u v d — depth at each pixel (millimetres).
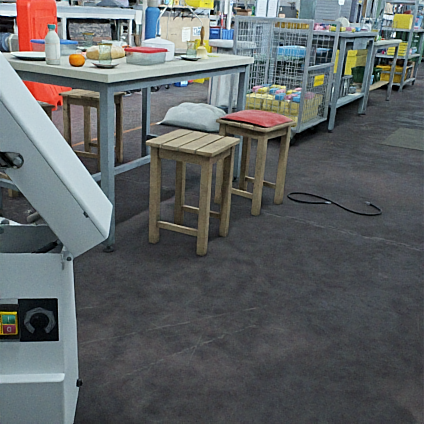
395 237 2539
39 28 4842
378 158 3965
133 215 2610
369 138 4610
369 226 2654
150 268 2094
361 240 2481
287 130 2727
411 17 7505
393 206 2961
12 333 1029
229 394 1433
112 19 9650
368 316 1850
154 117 4931
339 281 2083
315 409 1398
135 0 10036
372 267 2218
